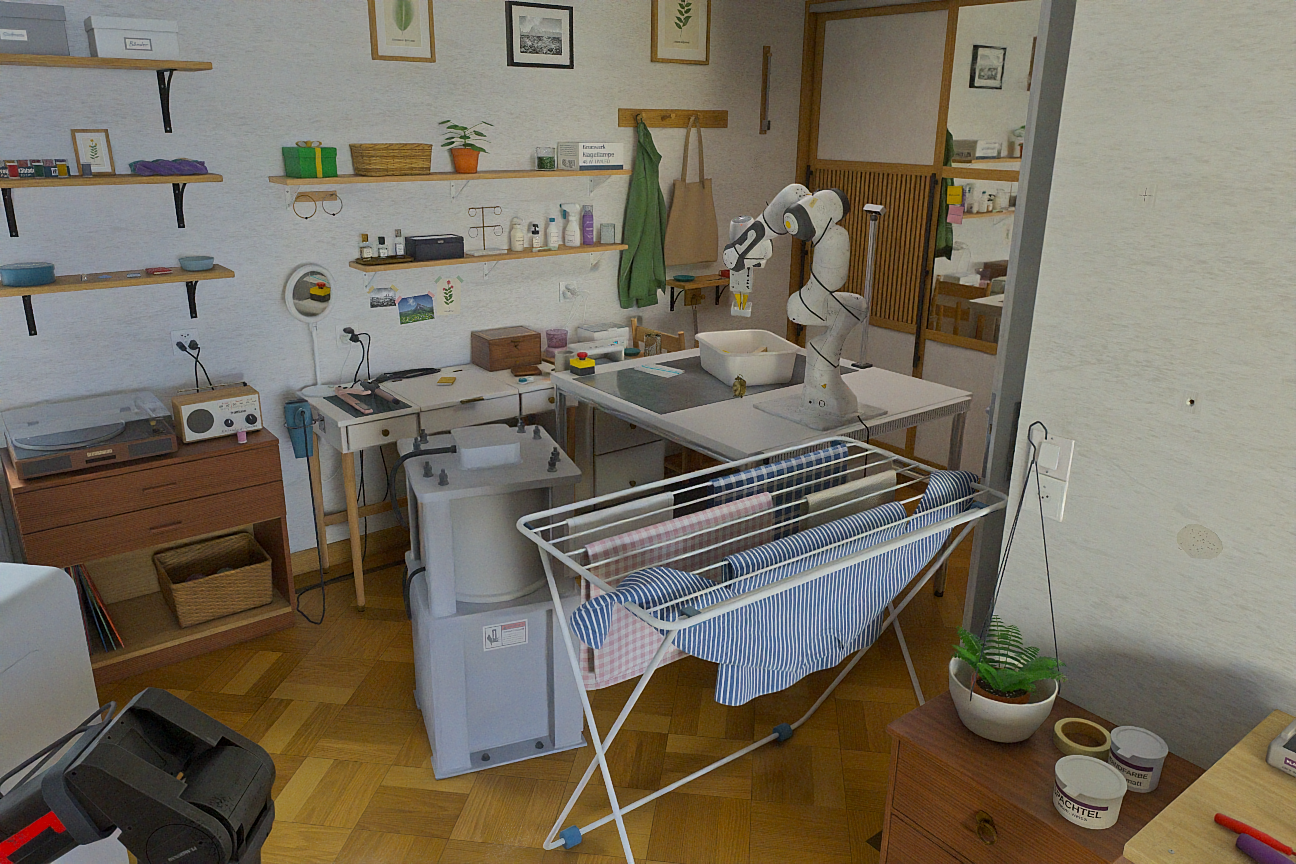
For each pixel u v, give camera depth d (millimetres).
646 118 4200
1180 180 1621
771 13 4514
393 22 3417
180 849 616
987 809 1716
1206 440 1663
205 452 2961
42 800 626
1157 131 1636
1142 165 1666
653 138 4272
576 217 4125
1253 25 1495
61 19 2656
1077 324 1813
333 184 3449
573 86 3956
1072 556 1908
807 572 1814
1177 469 1711
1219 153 1566
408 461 2543
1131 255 1709
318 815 2446
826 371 3043
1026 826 1654
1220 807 1388
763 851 2344
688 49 4244
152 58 2819
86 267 3035
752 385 3419
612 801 1916
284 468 3600
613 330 4147
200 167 3009
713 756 2690
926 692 3004
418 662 2798
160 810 607
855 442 2502
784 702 2944
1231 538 1659
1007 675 1756
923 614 3479
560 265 4136
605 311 4348
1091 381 1811
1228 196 1566
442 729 2555
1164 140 1630
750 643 1865
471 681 2618
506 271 3978
